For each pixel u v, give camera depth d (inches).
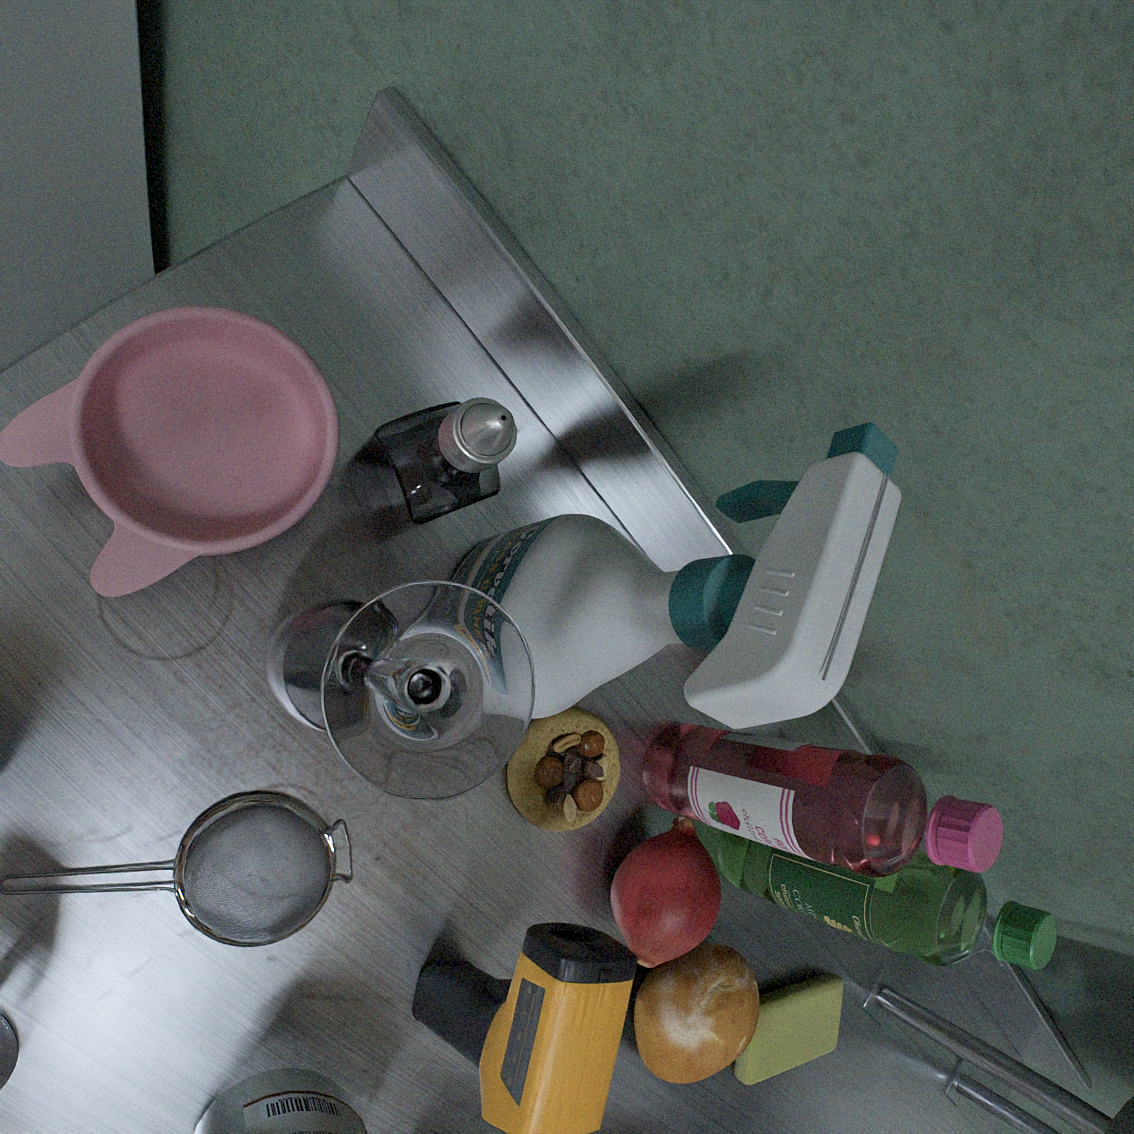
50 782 11.31
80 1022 10.94
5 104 14.21
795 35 7.94
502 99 11.72
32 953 10.73
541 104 11.29
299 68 14.44
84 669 11.86
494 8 10.36
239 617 13.45
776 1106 19.43
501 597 12.32
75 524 12.02
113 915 11.54
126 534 10.61
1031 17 6.16
